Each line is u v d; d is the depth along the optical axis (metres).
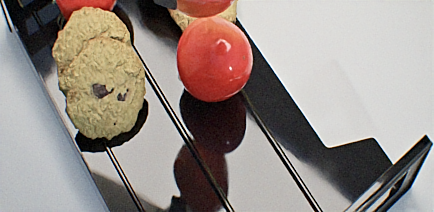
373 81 0.626
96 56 0.561
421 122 0.609
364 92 0.621
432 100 0.619
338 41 0.643
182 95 0.603
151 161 0.577
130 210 0.558
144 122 0.591
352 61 0.634
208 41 0.548
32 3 0.634
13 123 0.601
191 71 0.558
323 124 0.606
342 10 0.657
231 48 0.543
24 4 0.630
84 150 0.579
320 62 0.633
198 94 0.569
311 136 0.589
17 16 0.631
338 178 0.573
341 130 0.604
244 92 0.605
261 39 0.642
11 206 0.569
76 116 0.563
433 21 0.654
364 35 0.646
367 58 0.636
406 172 0.532
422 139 0.526
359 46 0.641
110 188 0.566
